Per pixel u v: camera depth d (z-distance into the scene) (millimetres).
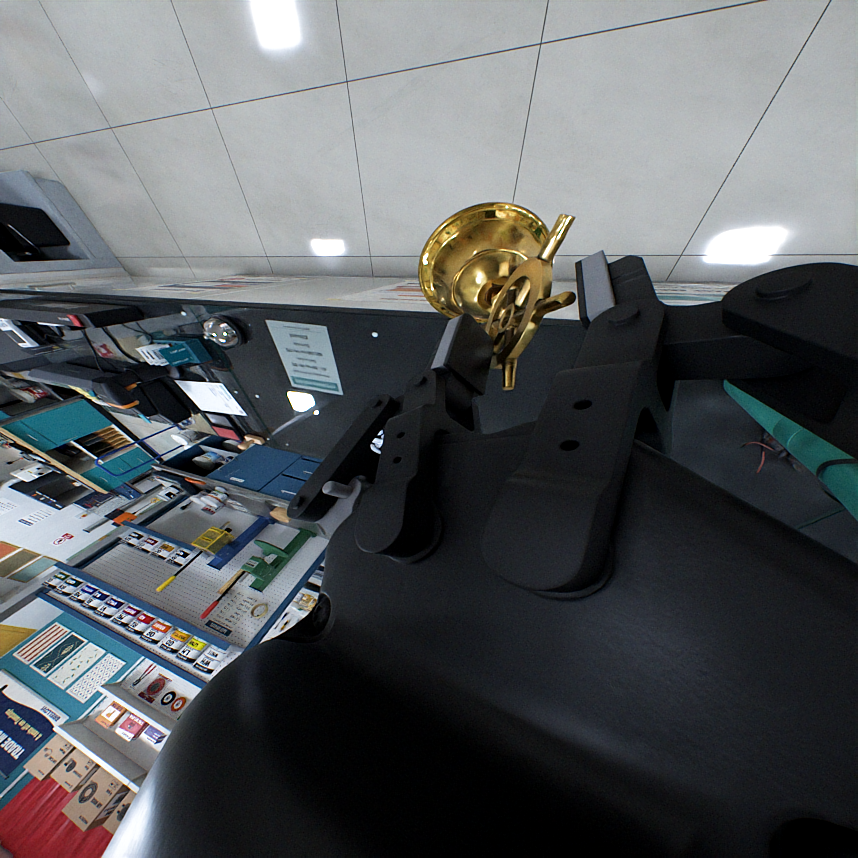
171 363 688
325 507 88
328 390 713
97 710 3581
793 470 483
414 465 59
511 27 785
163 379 938
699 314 52
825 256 907
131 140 1306
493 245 132
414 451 62
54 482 4069
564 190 983
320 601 63
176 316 692
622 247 1043
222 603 1887
